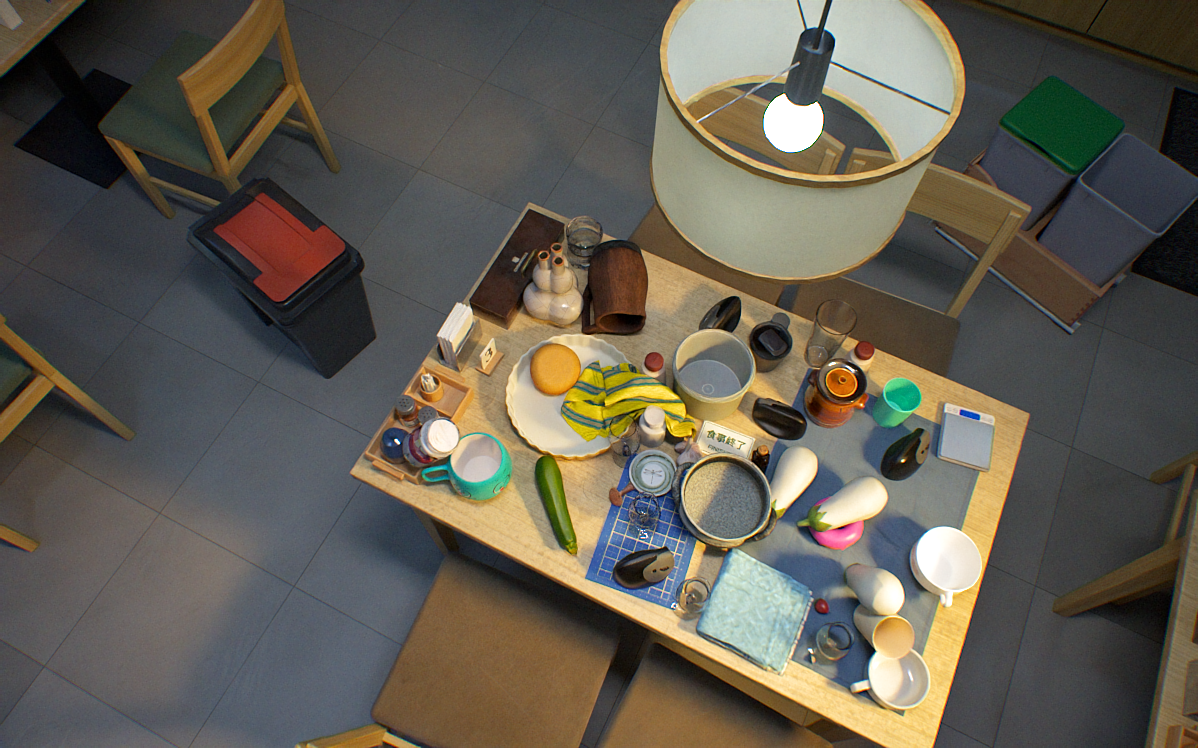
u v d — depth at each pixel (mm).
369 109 3133
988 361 2716
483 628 1897
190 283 2789
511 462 1709
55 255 2827
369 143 3062
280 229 2287
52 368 2191
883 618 1518
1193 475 2558
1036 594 2392
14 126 3066
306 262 2241
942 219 2131
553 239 1952
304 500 2473
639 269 1856
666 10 3389
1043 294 2754
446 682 1846
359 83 3188
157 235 2870
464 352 1835
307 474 2508
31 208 2909
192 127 2515
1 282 2778
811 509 1664
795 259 935
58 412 2580
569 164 3037
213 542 2414
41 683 2241
